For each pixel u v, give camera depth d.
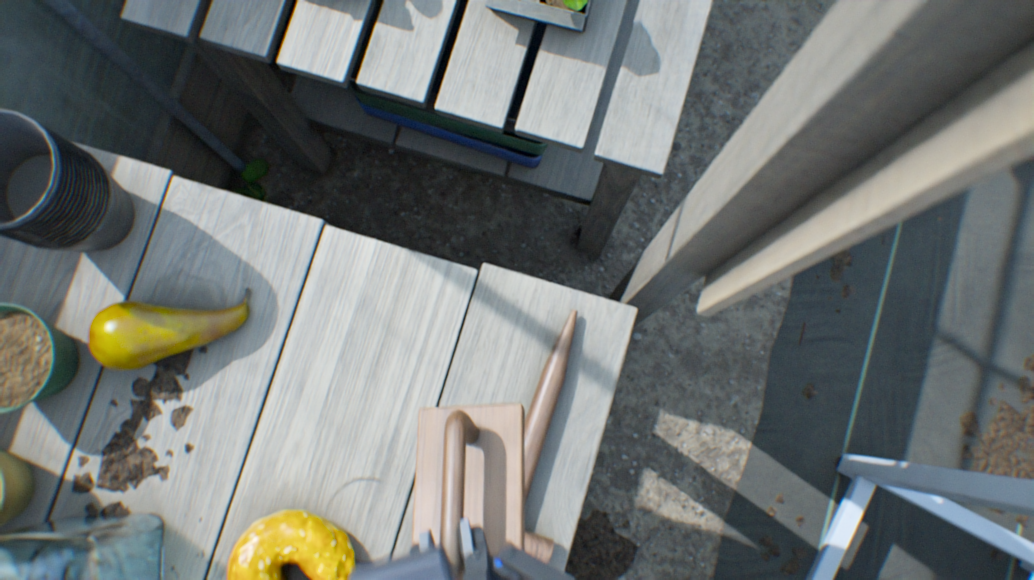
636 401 1.632
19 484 0.790
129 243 0.857
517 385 0.840
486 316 0.849
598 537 1.596
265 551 0.775
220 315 0.822
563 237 1.672
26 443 0.831
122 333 0.783
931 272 1.665
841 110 0.404
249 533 0.783
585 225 1.445
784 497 1.608
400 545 0.820
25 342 0.780
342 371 0.841
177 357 0.841
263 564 0.772
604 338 0.846
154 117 1.466
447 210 1.678
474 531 0.533
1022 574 1.592
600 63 0.967
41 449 0.830
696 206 0.735
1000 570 1.593
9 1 1.051
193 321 0.808
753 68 1.719
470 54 0.967
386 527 0.822
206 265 0.854
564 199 1.682
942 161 0.355
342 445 0.832
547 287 0.853
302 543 0.778
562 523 0.823
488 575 0.483
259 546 0.774
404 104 1.343
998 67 0.328
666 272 0.889
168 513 0.823
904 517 1.604
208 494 0.825
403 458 0.830
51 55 1.157
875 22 0.352
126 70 1.169
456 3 0.979
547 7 0.928
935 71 0.345
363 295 0.851
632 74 0.965
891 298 1.658
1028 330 1.651
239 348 0.843
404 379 0.840
